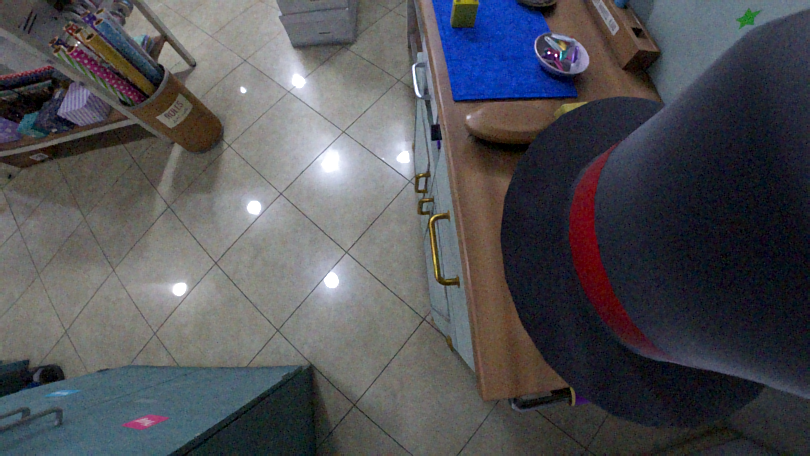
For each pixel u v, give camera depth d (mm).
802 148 55
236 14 1619
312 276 1129
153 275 1128
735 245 70
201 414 515
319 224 1193
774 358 67
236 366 1024
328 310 1089
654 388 150
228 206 1221
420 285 1116
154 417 478
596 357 159
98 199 1243
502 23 417
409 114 1353
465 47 399
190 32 1588
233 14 1621
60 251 1160
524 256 179
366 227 1187
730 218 71
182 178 1267
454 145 354
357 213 1206
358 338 1058
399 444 946
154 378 764
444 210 478
